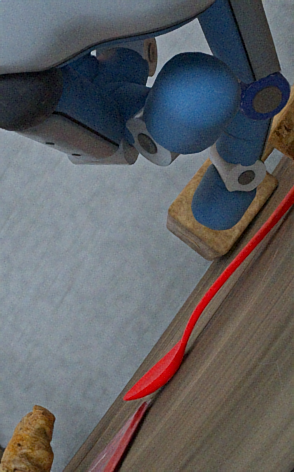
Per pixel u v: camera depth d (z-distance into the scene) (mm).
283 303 152
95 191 598
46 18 86
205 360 214
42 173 604
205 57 116
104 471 228
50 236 604
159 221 592
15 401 614
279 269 191
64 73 108
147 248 594
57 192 603
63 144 123
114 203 596
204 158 585
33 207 606
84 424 606
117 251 597
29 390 611
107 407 602
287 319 141
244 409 142
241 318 201
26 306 609
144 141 139
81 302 602
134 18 92
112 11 89
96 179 598
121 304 598
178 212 401
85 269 601
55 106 106
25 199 607
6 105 97
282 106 164
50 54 92
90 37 94
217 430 143
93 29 92
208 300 267
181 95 114
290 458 141
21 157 606
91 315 602
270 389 141
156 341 595
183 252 590
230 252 436
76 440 607
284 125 244
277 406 141
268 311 164
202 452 144
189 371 234
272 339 142
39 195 605
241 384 143
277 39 574
